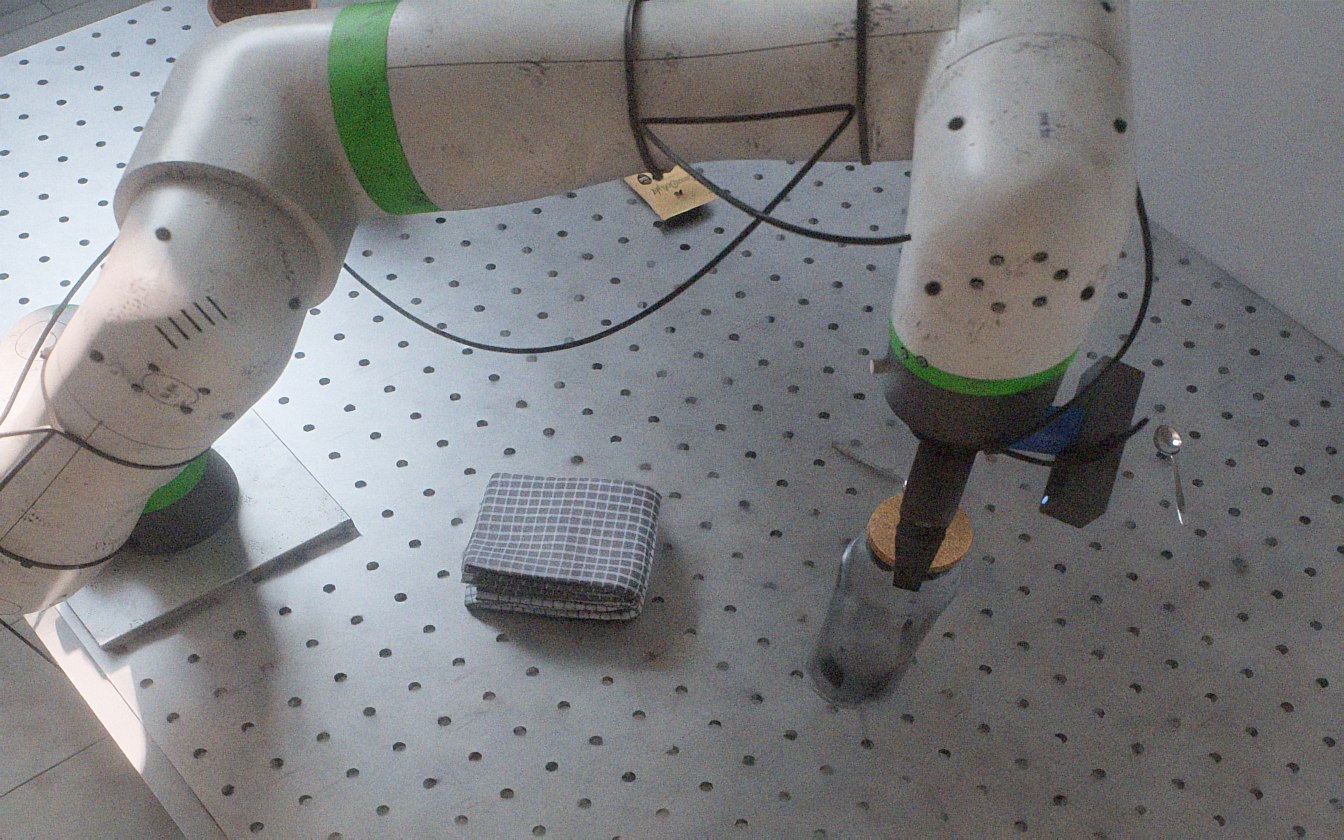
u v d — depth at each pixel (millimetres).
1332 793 1087
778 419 1259
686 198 1371
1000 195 514
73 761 1836
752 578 1175
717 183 1406
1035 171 508
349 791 1073
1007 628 1155
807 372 1286
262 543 1165
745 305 1326
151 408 644
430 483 1217
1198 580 1181
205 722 1100
